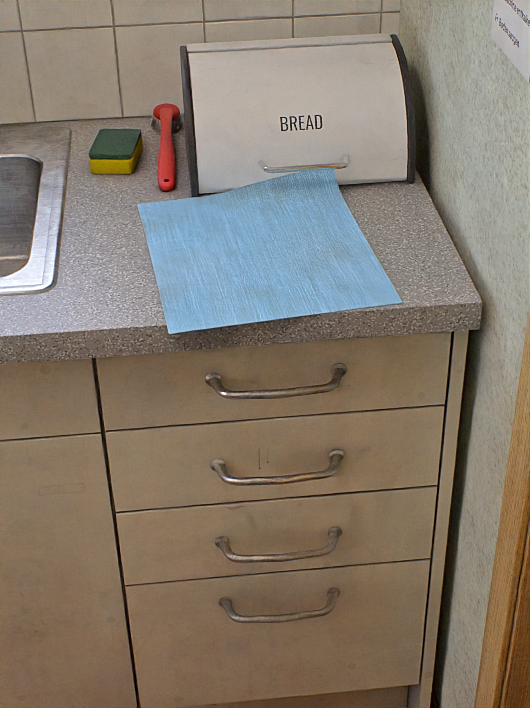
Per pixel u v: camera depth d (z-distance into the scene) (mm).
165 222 1495
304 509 1533
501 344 1322
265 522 1540
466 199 1431
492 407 1381
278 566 1591
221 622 1646
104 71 1749
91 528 1513
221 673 1711
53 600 1584
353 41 1610
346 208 1519
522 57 1167
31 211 1725
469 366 1478
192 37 1732
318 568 1605
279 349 1376
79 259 1420
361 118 1545
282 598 1630
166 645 1662
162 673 1697
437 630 1705
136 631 1638
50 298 1343
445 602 1730
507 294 1283
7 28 1695
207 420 1427
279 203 1532
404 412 1453
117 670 1682
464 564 1588
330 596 1619
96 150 1618
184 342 1307
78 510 1492
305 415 1443
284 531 1553
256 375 1395
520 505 1253
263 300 1327
